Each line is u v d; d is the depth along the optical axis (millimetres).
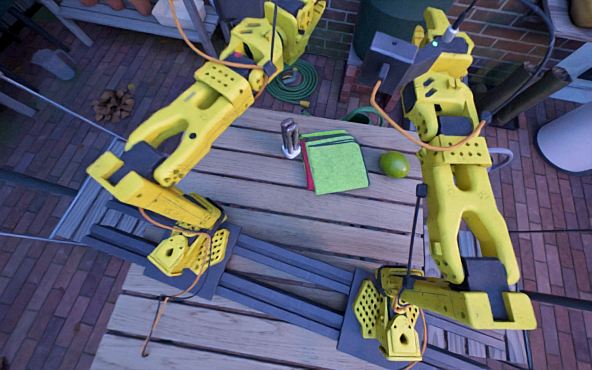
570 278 1108
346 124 552
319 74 1496
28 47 1509
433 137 213
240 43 236
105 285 1042
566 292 1087
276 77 1441
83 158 1250
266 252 415
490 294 166
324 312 378
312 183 480
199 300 415
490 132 1380
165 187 238
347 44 1435
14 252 1079
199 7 1317
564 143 1210
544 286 1093
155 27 1299
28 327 979
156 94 1411
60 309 1005
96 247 403
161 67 1479
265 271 434
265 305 379
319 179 476
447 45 217
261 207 477
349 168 485
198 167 503
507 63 1334
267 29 232
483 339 372
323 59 1540
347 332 364
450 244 177
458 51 217
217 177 496
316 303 405
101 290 1035
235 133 535
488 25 1168
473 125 210
